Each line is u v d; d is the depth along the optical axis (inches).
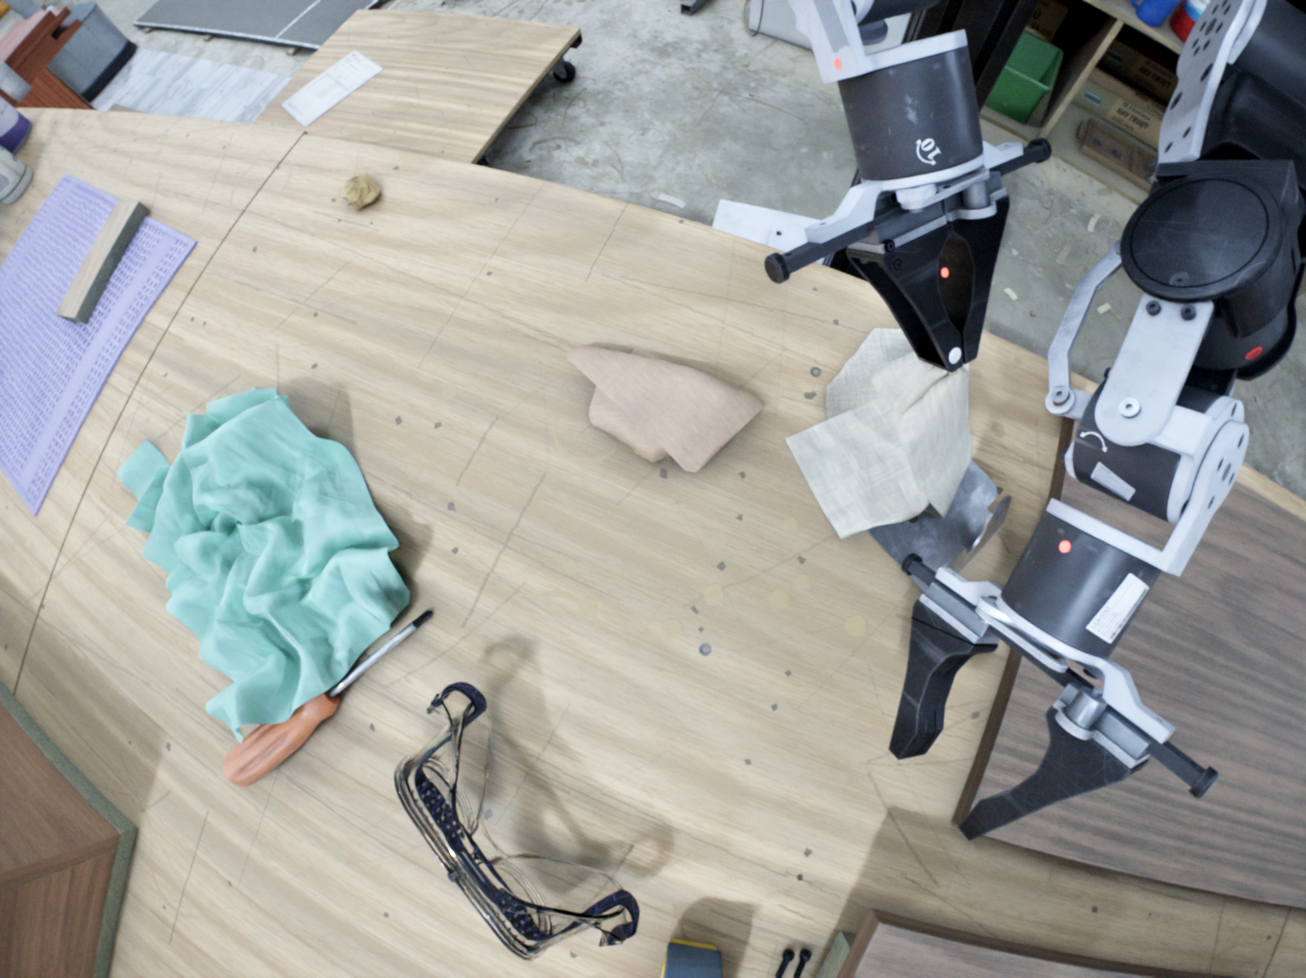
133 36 69.49
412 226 17.11
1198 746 11.62
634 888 12.35
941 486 13.16
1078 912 11.44
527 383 15.52
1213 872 10.69
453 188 17.41
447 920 12.22
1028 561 8.21
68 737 13.48
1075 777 6.95
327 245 17.18
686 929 12.04
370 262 16.86
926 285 8.87
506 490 14.83
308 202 17.76
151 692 13.82
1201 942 10.72
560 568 14.29
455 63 49.34
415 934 12.12
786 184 50.20
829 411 14.85
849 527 13.94
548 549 14.42
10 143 20.97
